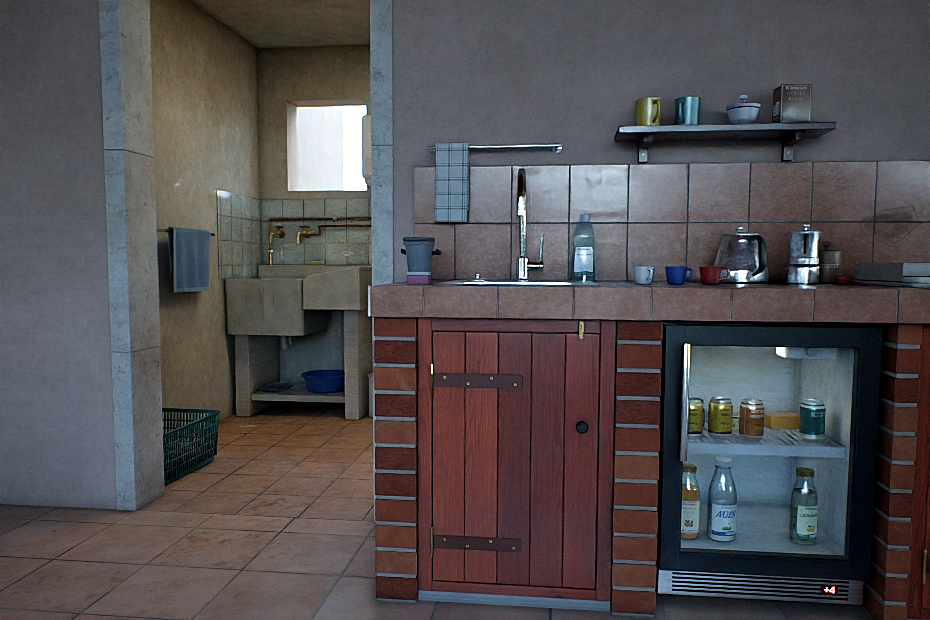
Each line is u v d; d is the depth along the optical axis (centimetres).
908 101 232.5
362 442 382.6
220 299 432.0
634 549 192.9
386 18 249.7
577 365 192.8
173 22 374.8
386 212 255.1
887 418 185.6
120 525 260.8
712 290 182.7
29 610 197.0
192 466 327.2
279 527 259.3
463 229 252.2
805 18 234.3
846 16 232.7
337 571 222.5
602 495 194.7
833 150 236.4
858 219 236.3
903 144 233.7
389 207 254.8
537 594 199.1
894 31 231.4
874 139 234.6
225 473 325.5
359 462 344.2
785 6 234.7
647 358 188.5
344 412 459.2
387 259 256.4
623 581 193.9
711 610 198.2
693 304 183.5
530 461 197.6
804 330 187.9
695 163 241.3
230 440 386.0
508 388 195.5
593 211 246.3
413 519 199.7
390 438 198.7
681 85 240.5
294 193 485.1
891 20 231.2
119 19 261.7
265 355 468.5
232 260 446.2
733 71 238.2
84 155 267.9
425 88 250.8
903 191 234.0
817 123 220.5
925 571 185.4
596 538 198.0
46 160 269.9
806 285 205.7
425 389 198.3
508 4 245.2
